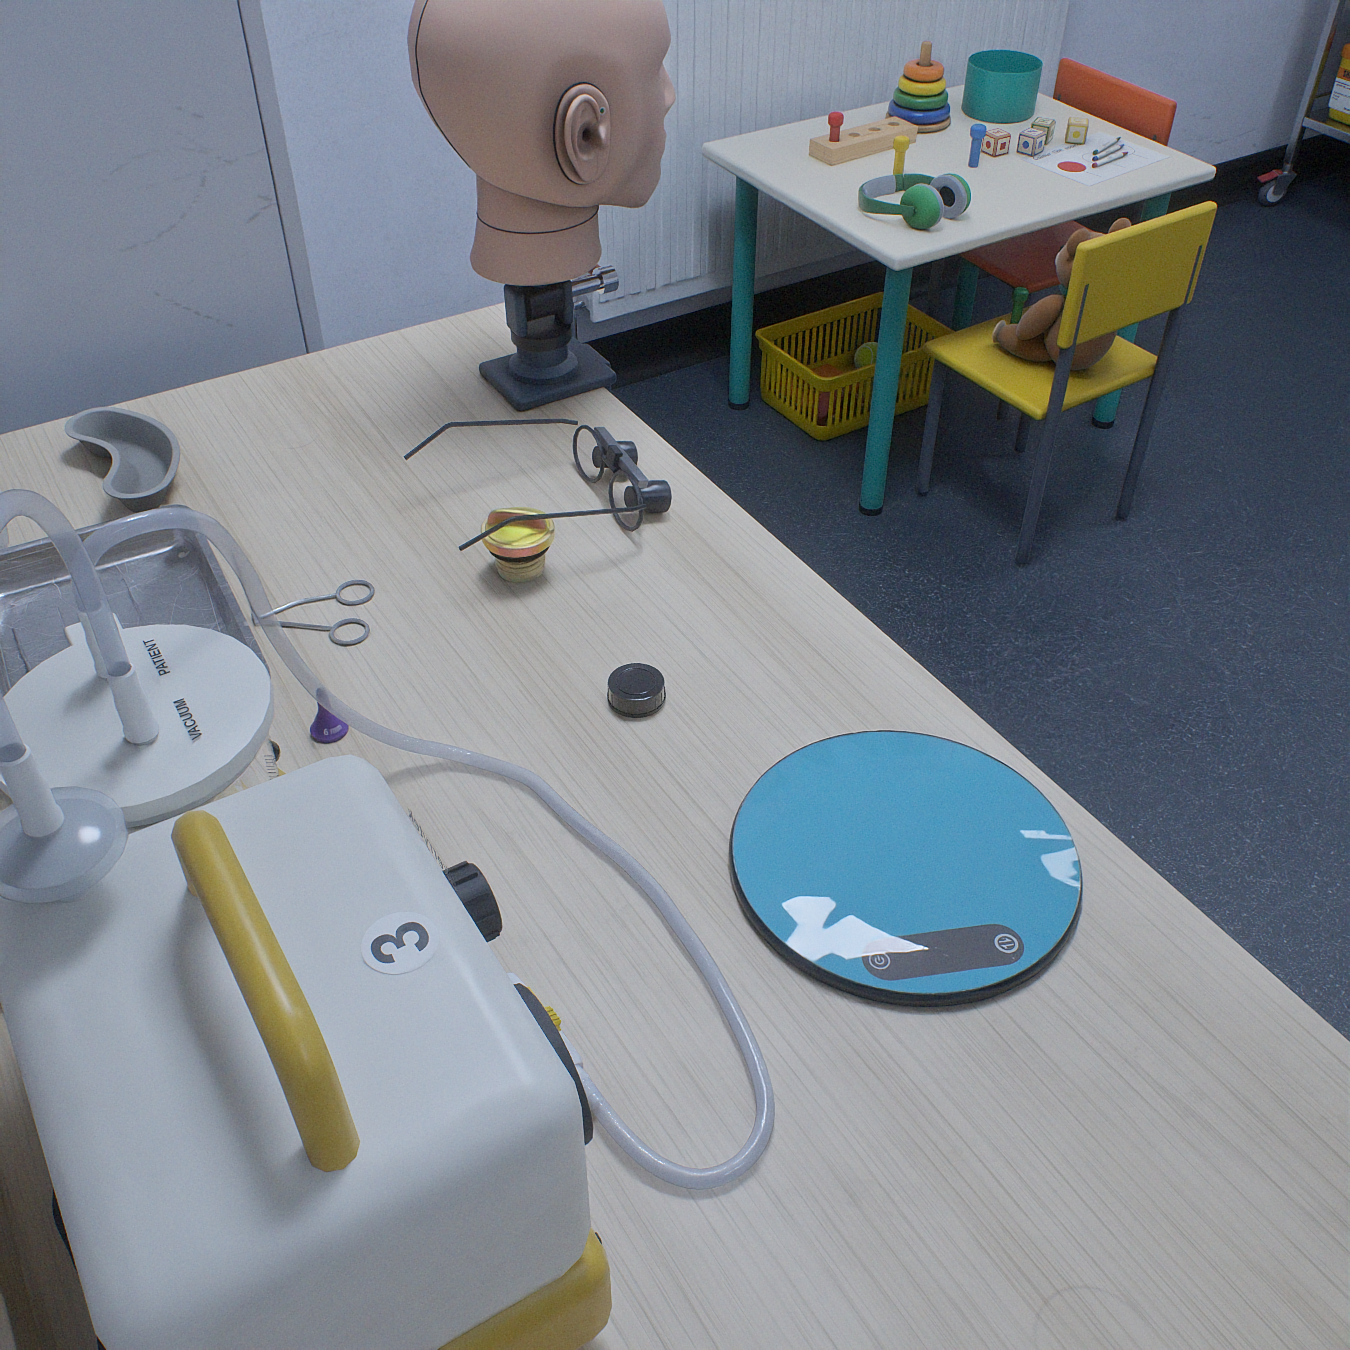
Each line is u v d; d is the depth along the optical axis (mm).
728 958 723
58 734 571
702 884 761
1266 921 1696
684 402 2643
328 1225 416
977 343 2209
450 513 1032
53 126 1078
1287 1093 663
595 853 778
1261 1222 614
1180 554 2273
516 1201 456
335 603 950
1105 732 1951
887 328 2121
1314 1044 684
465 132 977
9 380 1174
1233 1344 574
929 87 2311
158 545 992
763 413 2613
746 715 865
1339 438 2549
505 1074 449
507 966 719
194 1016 466
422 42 951
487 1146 437
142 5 1062
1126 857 776
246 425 1127
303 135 2106
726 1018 695
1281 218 3306
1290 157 3274
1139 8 2875
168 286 1200
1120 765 1901
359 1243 421
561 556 992
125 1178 422
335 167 2161
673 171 2402
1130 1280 594
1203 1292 590
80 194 1118
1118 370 2143
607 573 976
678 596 956
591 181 1011
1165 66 3016
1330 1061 677
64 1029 462
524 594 958
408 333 1249
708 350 2779
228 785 582
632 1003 701
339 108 2111
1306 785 1872
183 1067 451
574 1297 522
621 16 962
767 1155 638
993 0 2552
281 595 956
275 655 908
